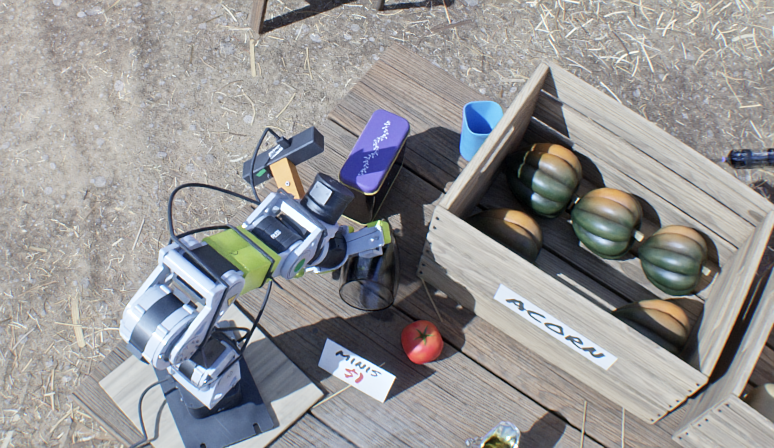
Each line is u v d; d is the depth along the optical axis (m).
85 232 2.365
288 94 2.616
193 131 2.545
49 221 2.382
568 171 1.280
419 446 1.181
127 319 0.906
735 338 1.171
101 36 2.740
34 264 2.310
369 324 1.285
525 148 1.340
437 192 1.407
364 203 1.318
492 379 1.235
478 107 1.392
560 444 1.175
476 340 1.269
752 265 1.085
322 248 1.146
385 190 1.375
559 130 1.361
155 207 2.410
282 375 1.232
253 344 1.257
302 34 2.741
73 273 2.298
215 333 0.979
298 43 2.722
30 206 2.407
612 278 1.306
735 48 2.741
